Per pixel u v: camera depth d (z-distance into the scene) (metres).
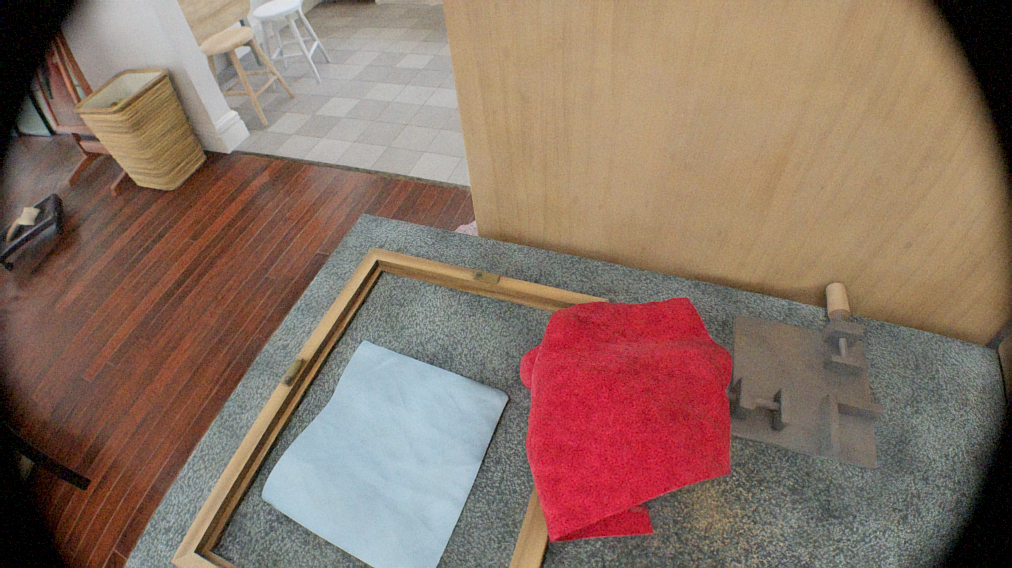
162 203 2.074
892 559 0.301
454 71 0.428
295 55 2.575
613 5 0.337
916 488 0.332
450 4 0.377
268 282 1.693
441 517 0.352
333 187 2.030
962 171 0.324
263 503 0.368
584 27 0.358
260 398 0.431
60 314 1.671
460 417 0.394
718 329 0.446
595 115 0.416
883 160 0.349
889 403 0.382
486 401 0.400
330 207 1.942
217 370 1.461
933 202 0.356
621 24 0.346
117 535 1.124
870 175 0.363
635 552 0.330
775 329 0.435
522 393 0.418
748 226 0.452
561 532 0.309
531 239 0.575
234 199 2.037
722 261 0.499
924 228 0.378
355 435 0.400
